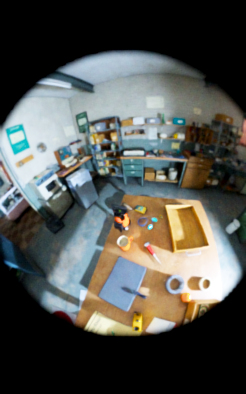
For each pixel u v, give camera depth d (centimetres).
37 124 116.5
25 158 113.7
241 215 94.5
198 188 214.2
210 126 143.6
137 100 157.2
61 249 125.3
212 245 47.5
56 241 136.9
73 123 218.8
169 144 210.6
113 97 159.8
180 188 226.7
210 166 163.3
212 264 37.3
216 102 96.9
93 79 109.5
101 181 294.5
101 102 171.8
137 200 95.8
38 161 146.7
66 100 160.5
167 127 184.2
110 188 257.0
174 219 71.5
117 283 39.5
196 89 98.0
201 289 27.2
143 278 42.0
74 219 178.9
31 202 138.8
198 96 108.2
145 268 45.4
